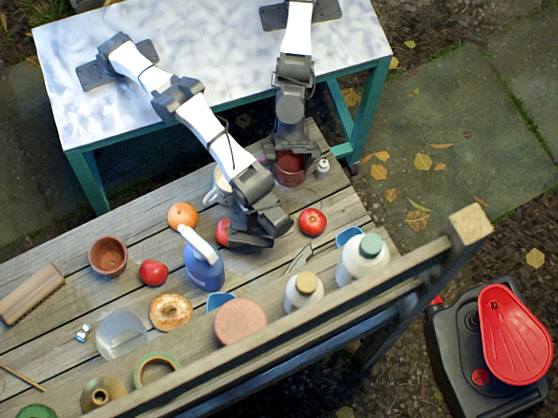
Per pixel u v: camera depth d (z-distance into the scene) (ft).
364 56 7.386
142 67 6.592
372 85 7.889
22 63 10.377
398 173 10.017
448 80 10.388
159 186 9.932
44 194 9.872
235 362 4.800
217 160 6.205
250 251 7.005
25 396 6.619
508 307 8.303
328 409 9.204
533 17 10.681
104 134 7.135
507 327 8.233
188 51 7.374
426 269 5.159
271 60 7.360
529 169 10.060
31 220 9.778
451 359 8.818
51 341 6.756
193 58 7.355
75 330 6.787
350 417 9.172
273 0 7.538
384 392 9.265
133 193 9.902
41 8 10.550
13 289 6.876
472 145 10.138
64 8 10.620
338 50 7.399
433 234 9.800
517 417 9.192
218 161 6.195
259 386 6.399
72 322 6.806
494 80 10.401
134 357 5.623
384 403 9.228
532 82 10.405
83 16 7.467
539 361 8.104
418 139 10.149
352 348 9.392
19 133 10.091
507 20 10.658
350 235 6.881
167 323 6.724
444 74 10.411
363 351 8.476
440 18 10.653
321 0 7.508
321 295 5.370
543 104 10.318
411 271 4.934
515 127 10.218
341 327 5.621
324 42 7.420
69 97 7.232
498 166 10.064
